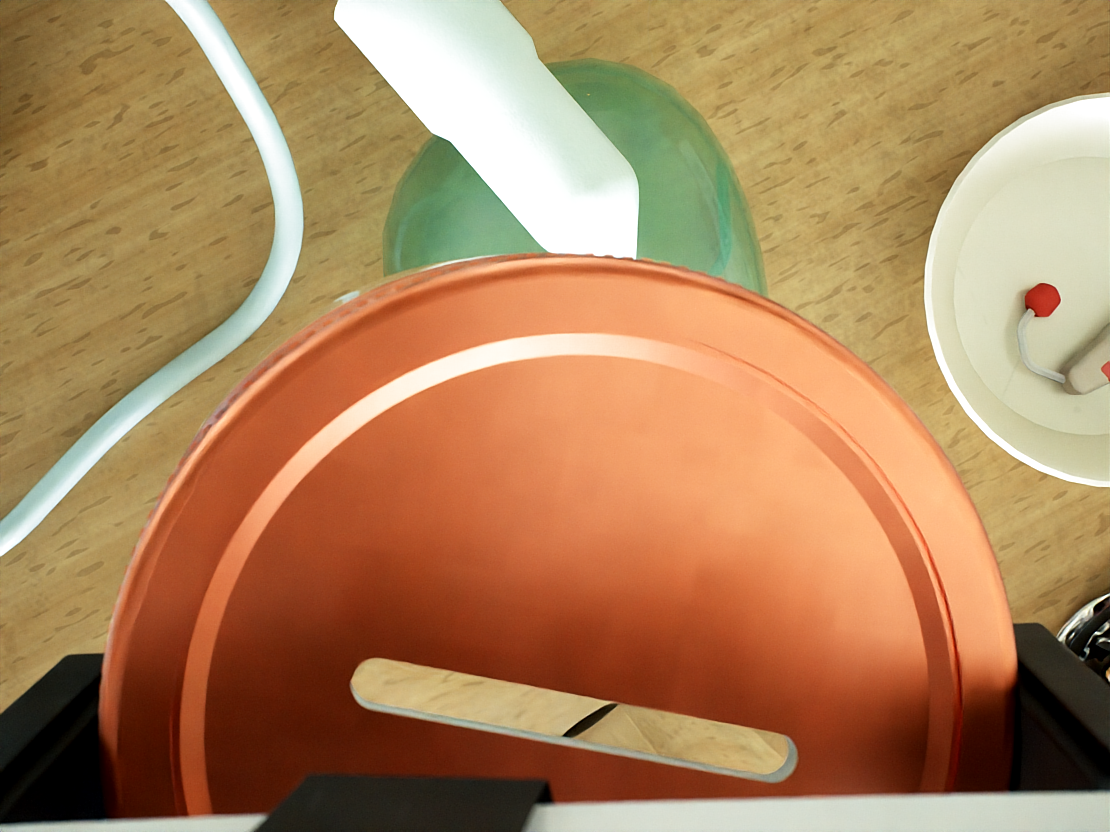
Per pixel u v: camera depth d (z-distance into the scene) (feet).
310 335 0.355
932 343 1.095
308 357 0.344
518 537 0.358
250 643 0.350
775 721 0.369
